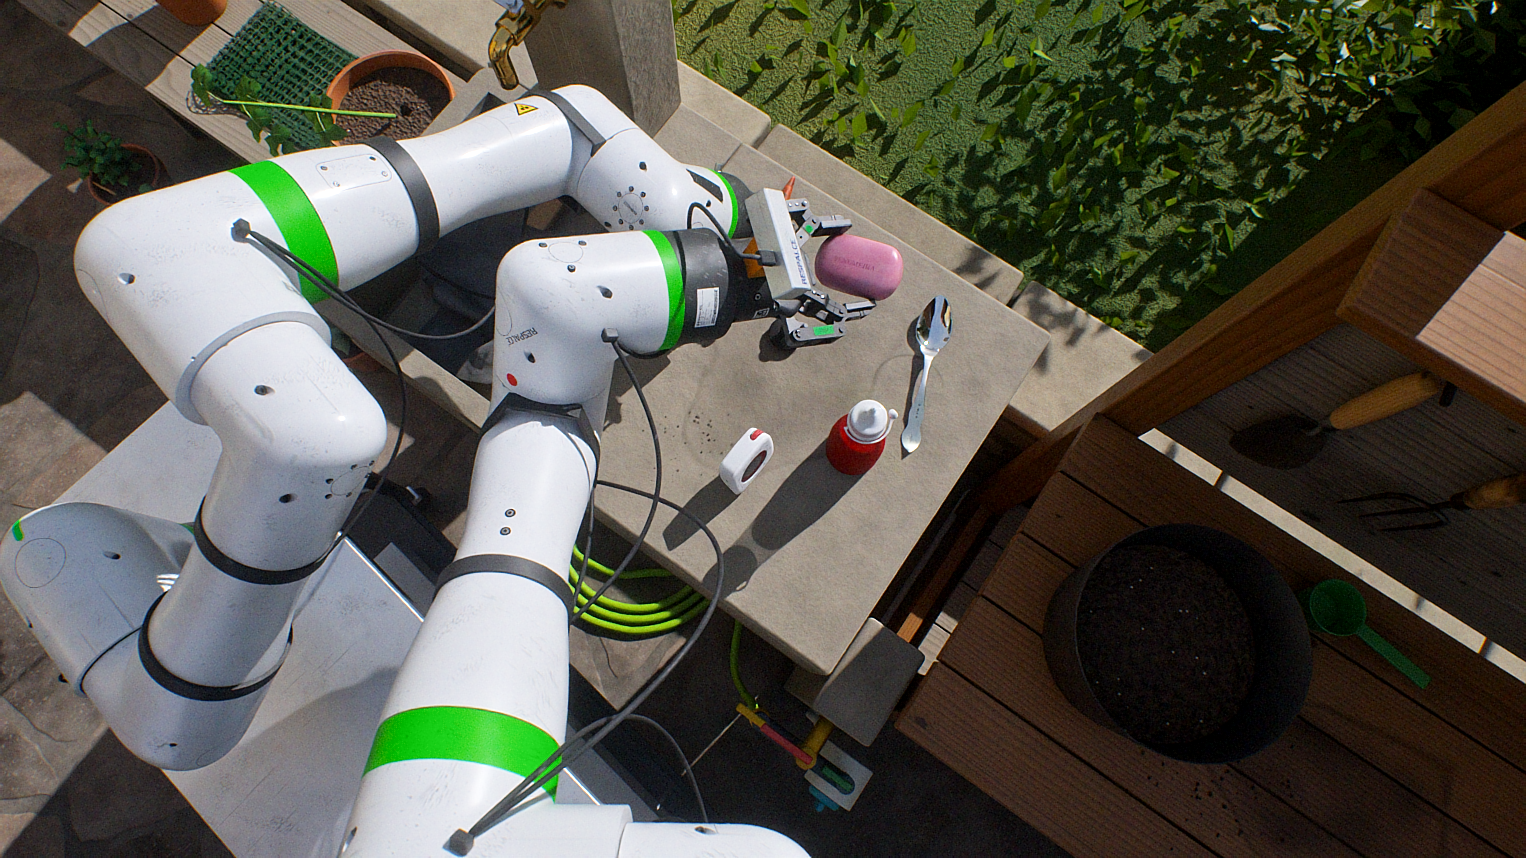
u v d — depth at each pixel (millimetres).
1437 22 1751
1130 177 2206
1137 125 2207
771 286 731
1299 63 2285
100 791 1848
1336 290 736
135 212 661
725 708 1884
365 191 755
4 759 1864
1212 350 905
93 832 1828
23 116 2243
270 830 1027
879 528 1123
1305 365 869
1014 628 1091
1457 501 854
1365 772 1049
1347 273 713
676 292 724
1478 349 577
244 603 726
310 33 1763
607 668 1907
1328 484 1016
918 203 2191
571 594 676
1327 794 1043
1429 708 1067
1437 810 1049
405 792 515
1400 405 777
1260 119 2187
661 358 1180
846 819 1829
